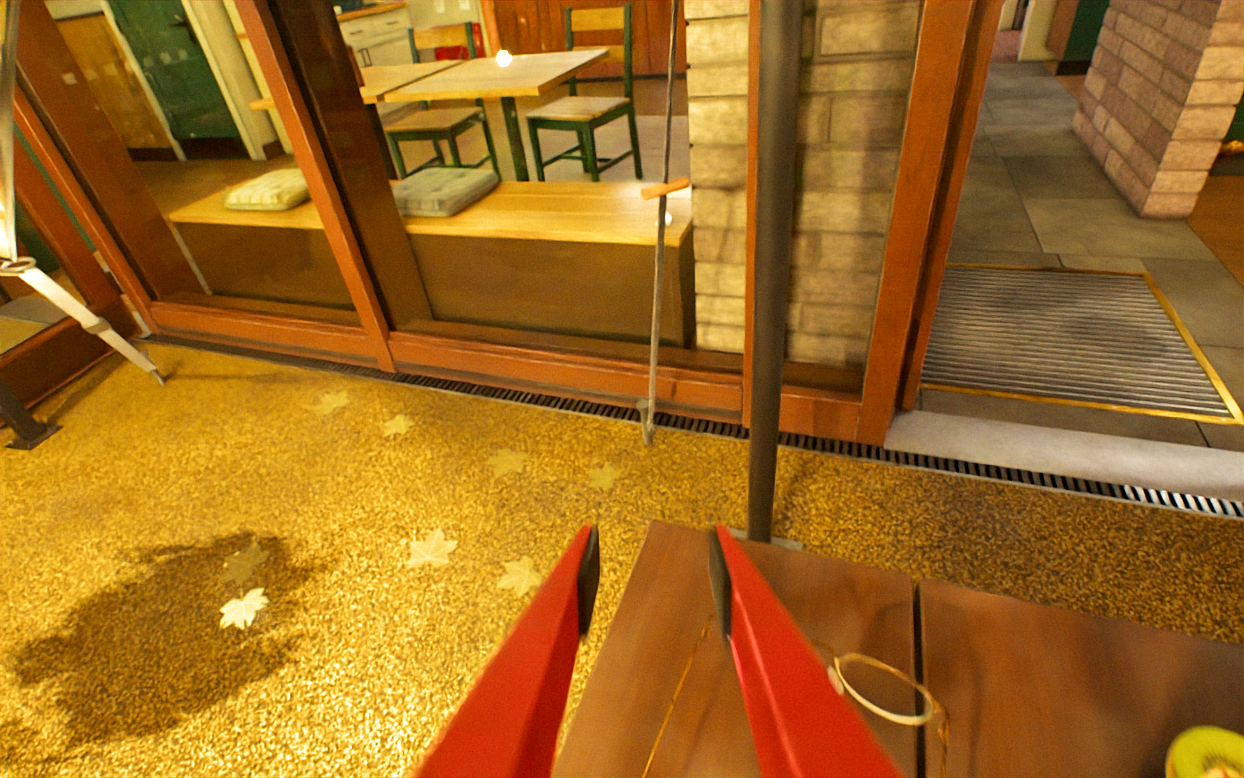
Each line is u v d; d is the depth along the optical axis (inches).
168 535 62.40
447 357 77.06
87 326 62.45
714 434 65.04
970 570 48.32
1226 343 66.57
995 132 131.91
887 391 56.71
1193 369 63.89
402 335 79.21
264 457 71.01
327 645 49.87
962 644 14.84
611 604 49.91
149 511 65.72
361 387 80.63
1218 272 77.96
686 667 13.93
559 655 4.14
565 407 71.95
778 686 3.36
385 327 79.40
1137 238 87.57
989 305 78.36
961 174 49.10
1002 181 110.07
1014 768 12.61
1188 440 56.24
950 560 49.27
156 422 79.65
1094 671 13.95
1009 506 52.81
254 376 86.21
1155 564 46.71
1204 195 95.90
